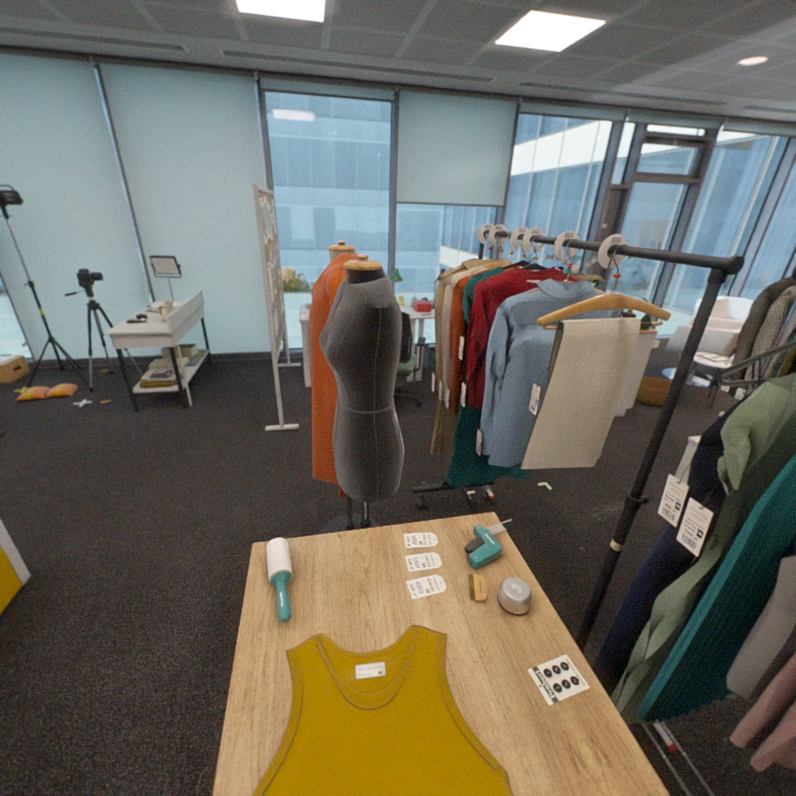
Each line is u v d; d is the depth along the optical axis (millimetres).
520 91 4002
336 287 1423
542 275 1476
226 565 2055
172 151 3775
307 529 2302
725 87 3695
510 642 822
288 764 627
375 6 2431
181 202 3966
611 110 4379
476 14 2489
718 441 763
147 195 3884
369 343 1055
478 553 999
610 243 1068
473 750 651
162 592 1901
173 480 2674
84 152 3646
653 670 915
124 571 2003
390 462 1245
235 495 2554
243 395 3907
